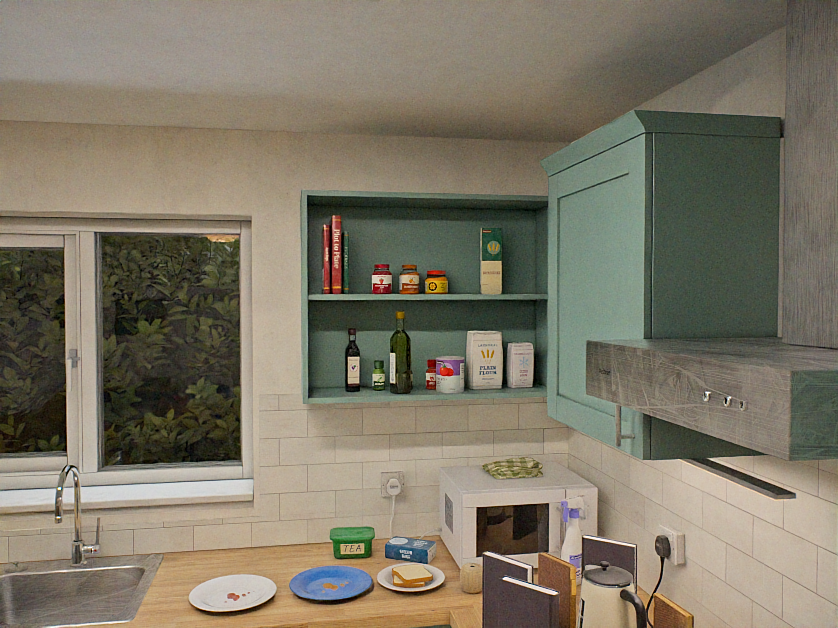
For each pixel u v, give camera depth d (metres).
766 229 1.510
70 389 2.512
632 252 1.511
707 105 1.796
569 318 1.875
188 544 2.447
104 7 1.412
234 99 2.075
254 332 2.477
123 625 1.898
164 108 2.173
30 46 1.632
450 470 2.505
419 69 1.802
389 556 2.375
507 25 1.509
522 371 2.494
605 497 2.373
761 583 1.587
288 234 2.489
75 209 2.361
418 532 2.593
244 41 1.601
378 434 2.557
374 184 2.539
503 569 1.778
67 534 2.375
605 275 1.659
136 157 2.392
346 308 2.513
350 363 2.399
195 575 2.237
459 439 2.612
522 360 2.493
